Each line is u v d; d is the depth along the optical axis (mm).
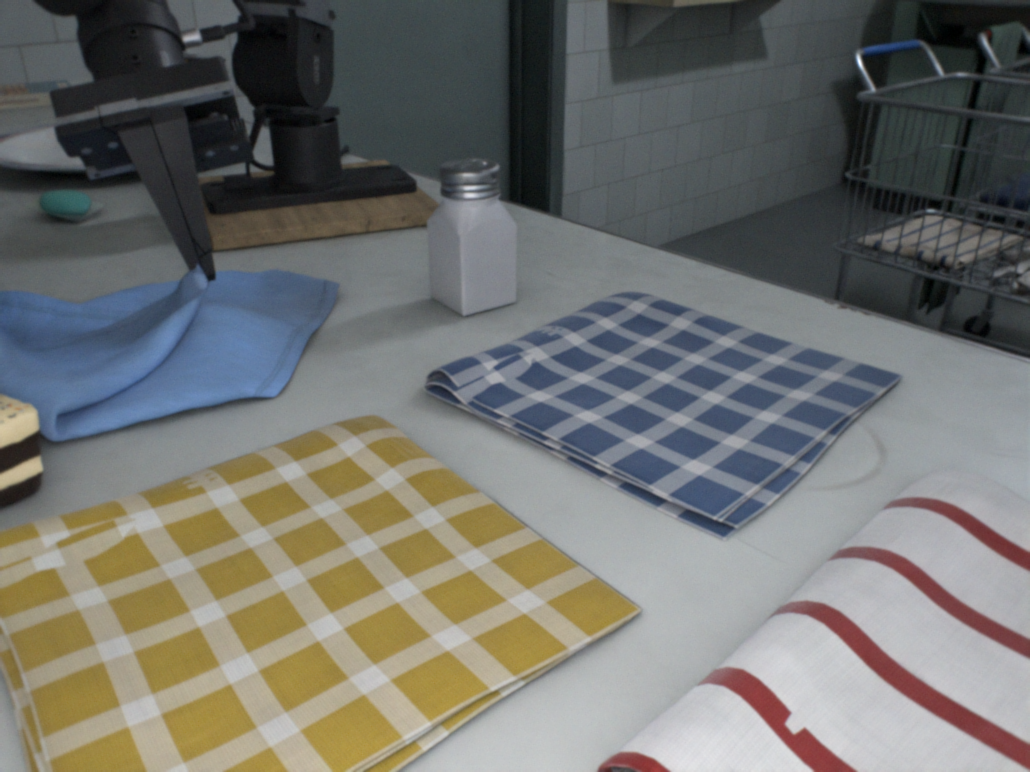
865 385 501
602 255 712
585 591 348
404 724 289
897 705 294
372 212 772
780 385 504
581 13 2813
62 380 470
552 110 2866
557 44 2779
